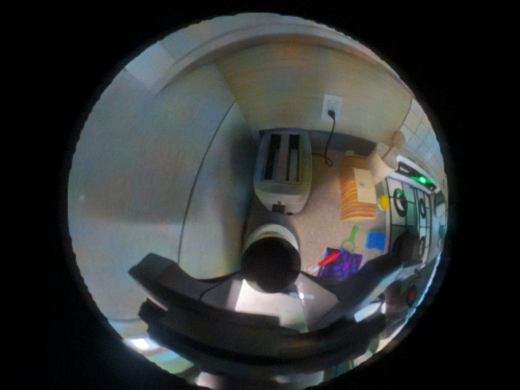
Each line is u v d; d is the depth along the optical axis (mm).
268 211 451
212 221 287
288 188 256
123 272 64
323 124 339
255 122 417
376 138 263
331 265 328
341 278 299
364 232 316
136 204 102
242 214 469
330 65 104
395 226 280
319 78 166
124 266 70
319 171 431
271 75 199
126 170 80
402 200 260
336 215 370
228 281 77
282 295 339
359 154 385
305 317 64
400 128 124
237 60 149
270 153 314
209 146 239
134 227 99
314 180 429
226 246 366
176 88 100
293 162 345
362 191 258
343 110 240
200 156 216
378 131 227
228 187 345
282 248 108
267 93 271
